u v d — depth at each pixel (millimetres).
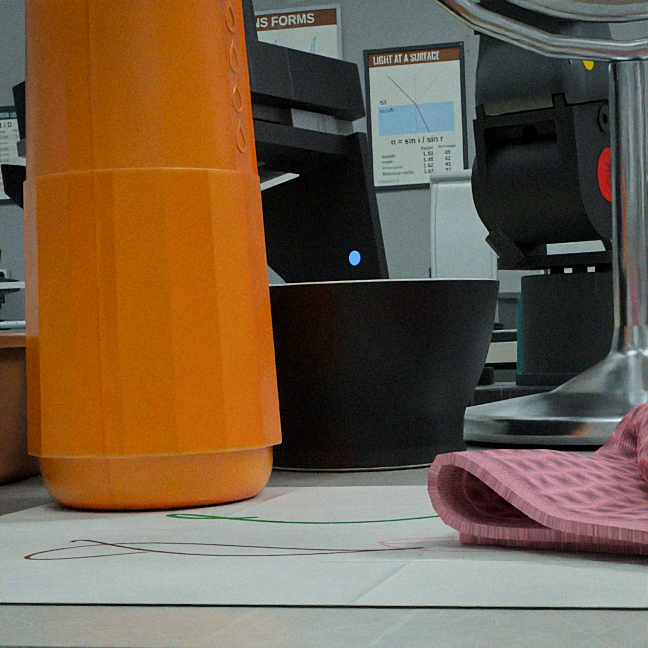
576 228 734
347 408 444
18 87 493
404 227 6865
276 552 286
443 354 445
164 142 351
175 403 353
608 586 236
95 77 349
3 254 7347
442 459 282
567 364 751
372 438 447
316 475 443
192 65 354
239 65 373
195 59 355
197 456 359
